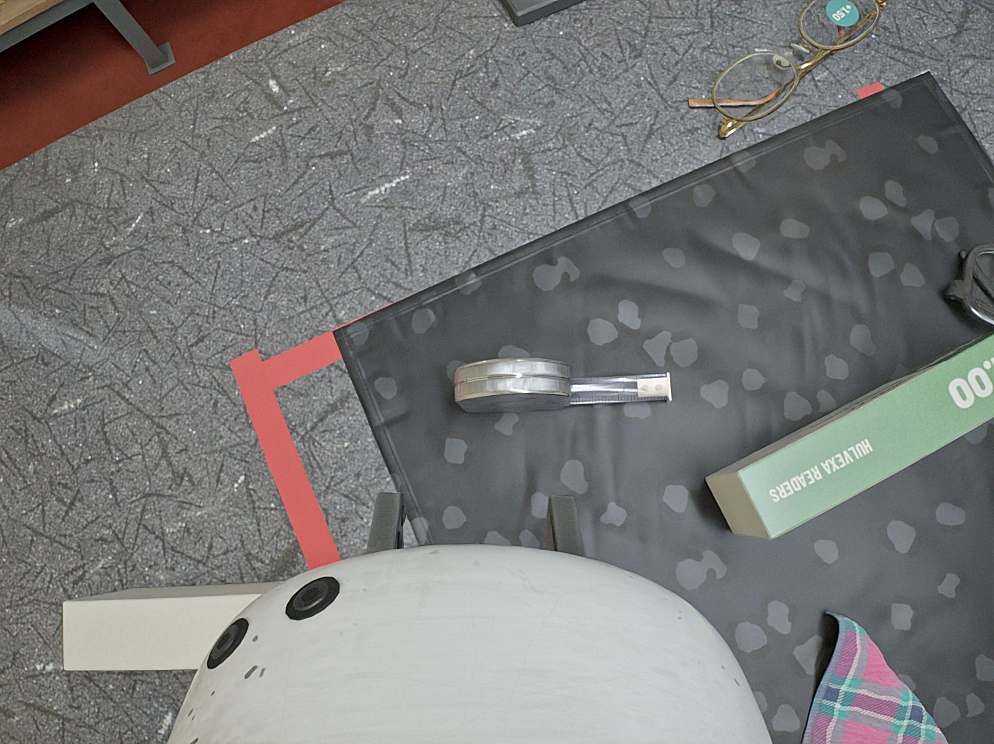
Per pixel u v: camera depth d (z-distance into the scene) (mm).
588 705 62
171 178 382
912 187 342
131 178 385
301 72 389
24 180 392
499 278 351
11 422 360
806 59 363
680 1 377
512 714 60
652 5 378
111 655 274
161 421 352
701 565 314
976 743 284
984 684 290
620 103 367
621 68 371
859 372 325
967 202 337
